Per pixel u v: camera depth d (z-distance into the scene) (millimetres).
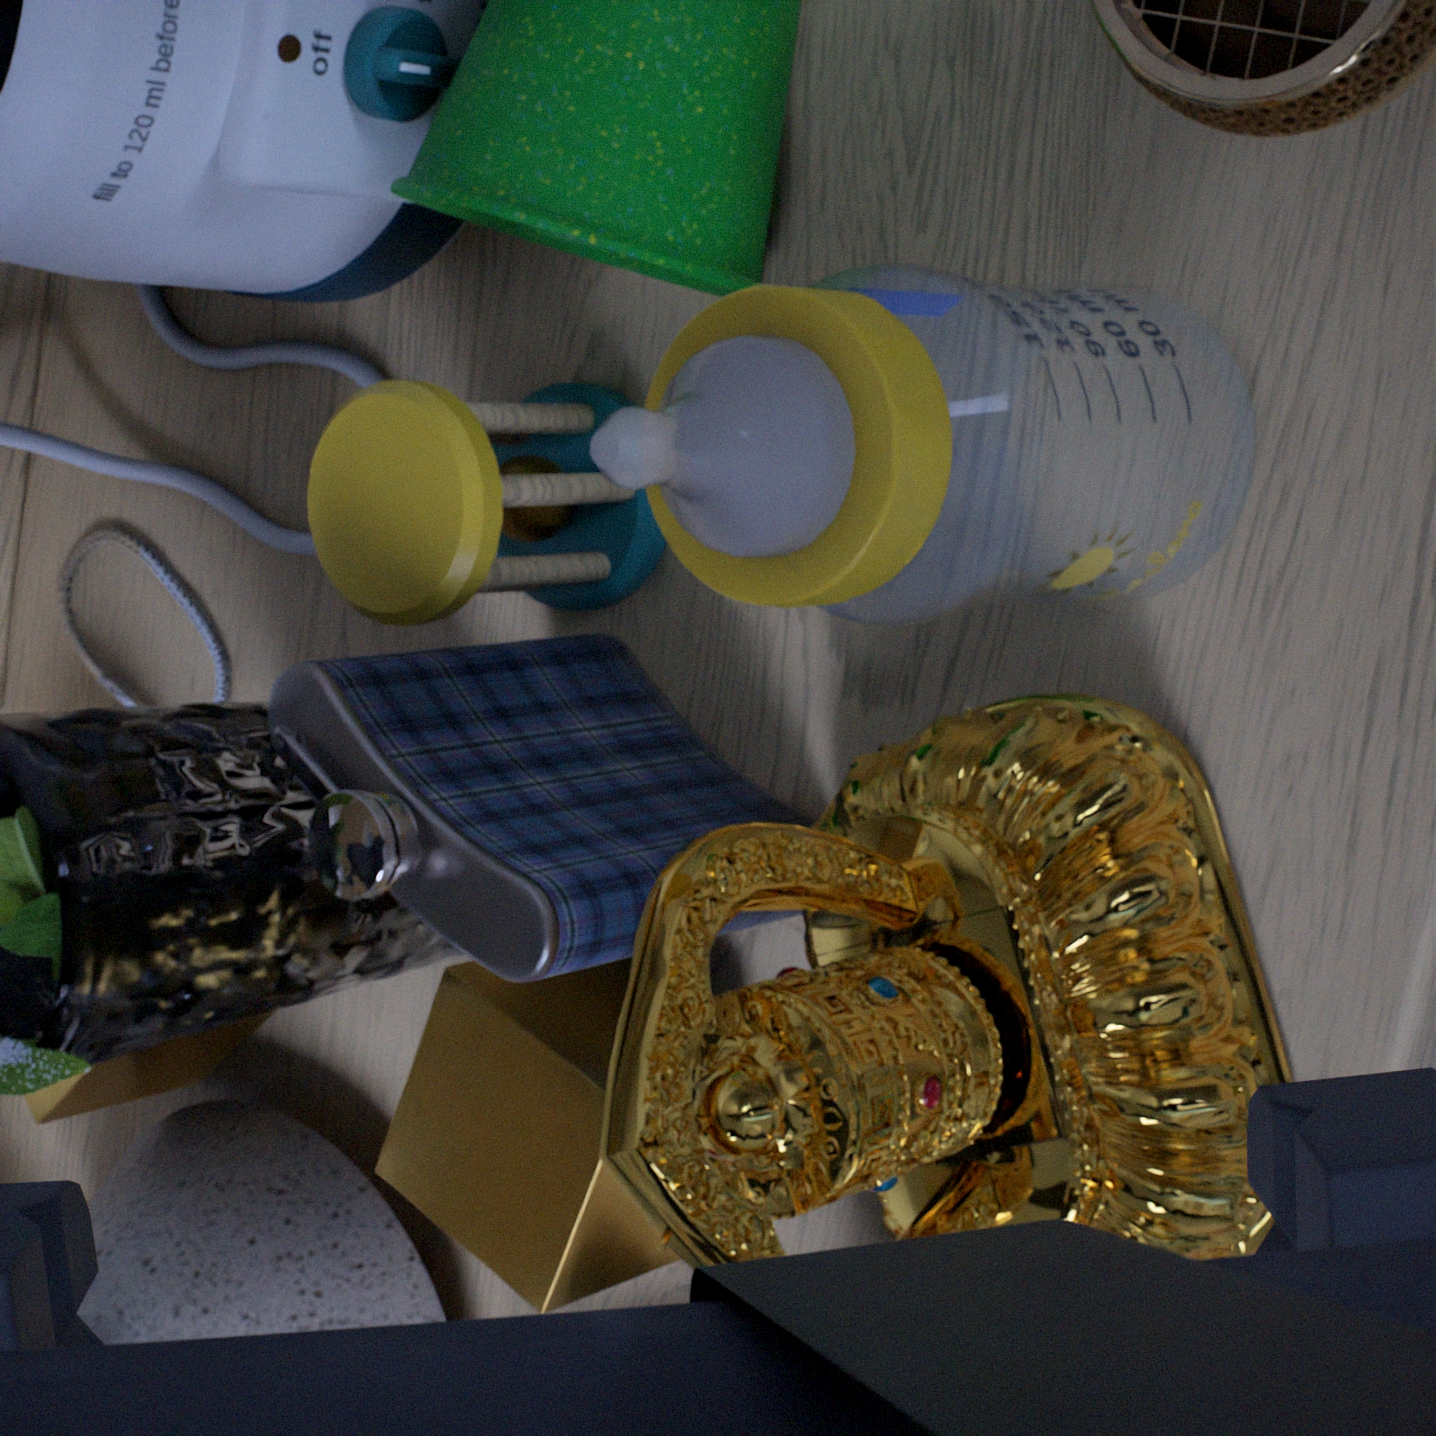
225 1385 82
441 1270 675
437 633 657
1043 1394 61
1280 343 510
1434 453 493
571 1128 564
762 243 556
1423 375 493
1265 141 509
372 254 621
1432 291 490
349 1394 81
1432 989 507
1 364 732
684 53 528
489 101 533
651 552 603
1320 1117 130
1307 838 515
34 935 521
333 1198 660
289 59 551
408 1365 83
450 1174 588
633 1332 85
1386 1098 132
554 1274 571
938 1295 78
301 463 683
